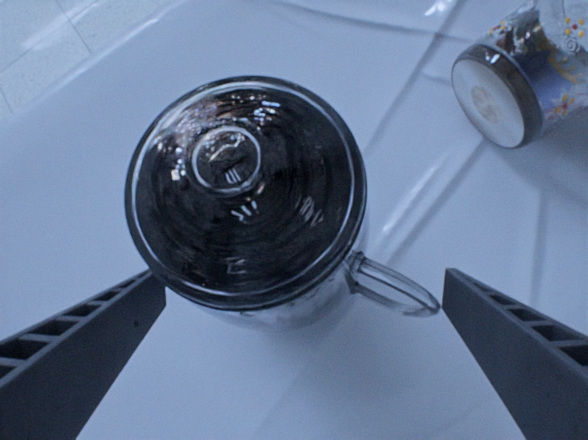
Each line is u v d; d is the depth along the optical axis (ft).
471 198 0.834
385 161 0.870
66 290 0.861
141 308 0.422
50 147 0.927
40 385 0.244
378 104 0.904
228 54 0.957
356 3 0.972
